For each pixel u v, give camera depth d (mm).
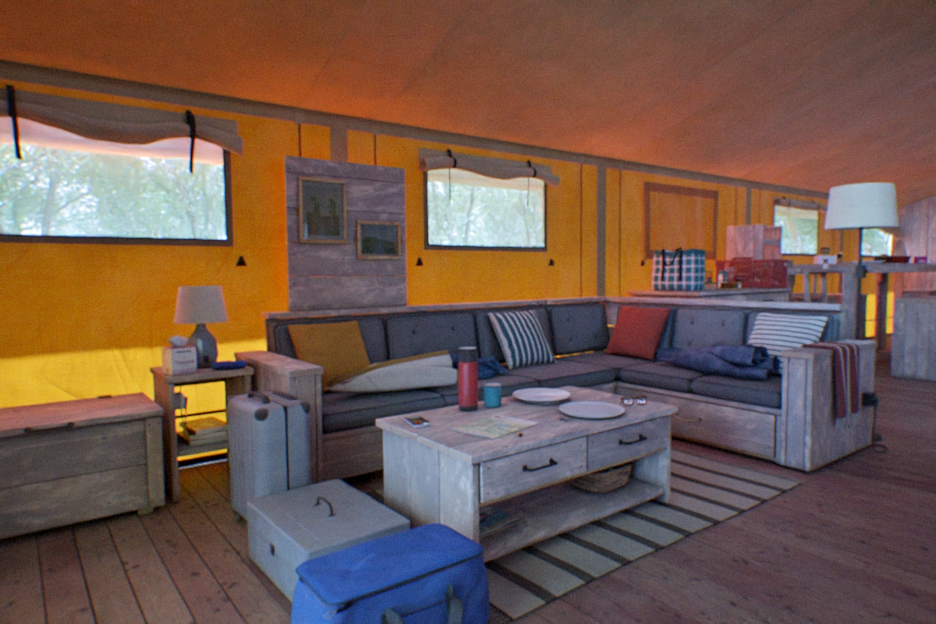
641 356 4327
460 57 3399
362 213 3694
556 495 2588
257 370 3011
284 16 2802
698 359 3719
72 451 2462
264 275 3490
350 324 3438
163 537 2407
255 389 3049
